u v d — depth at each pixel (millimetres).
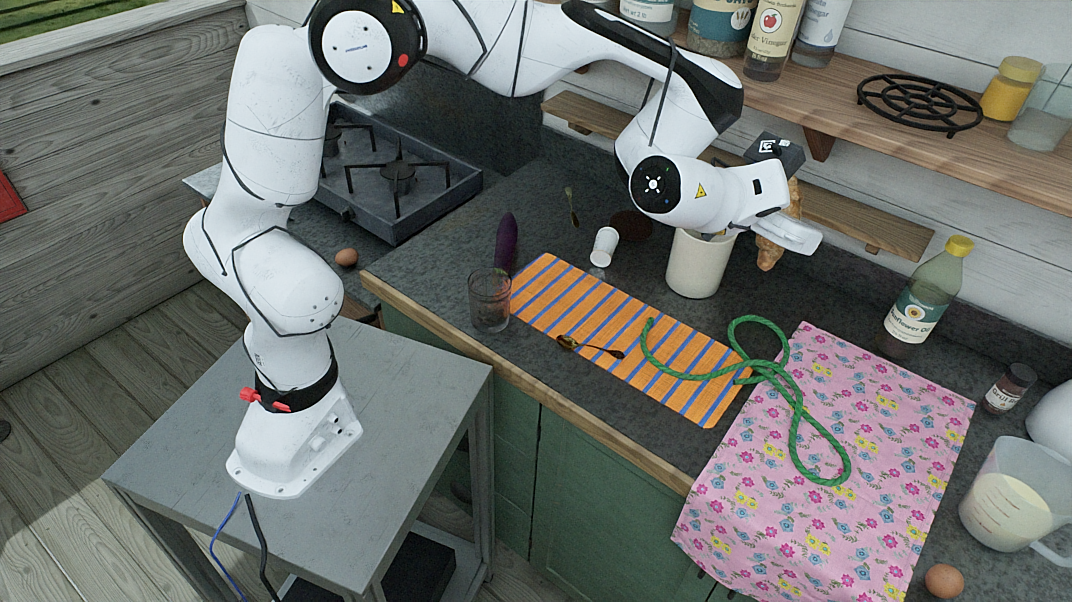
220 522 936
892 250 1155
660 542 1226
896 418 1123
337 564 898
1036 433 1090
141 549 1815
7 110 1841
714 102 755
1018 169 859
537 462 1360
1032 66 909
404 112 1984
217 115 2351
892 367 1210
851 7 1080
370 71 652
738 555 1014
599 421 1096
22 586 1731
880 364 1214
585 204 1558
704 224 802
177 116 2236
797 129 1250
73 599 1712
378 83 665
